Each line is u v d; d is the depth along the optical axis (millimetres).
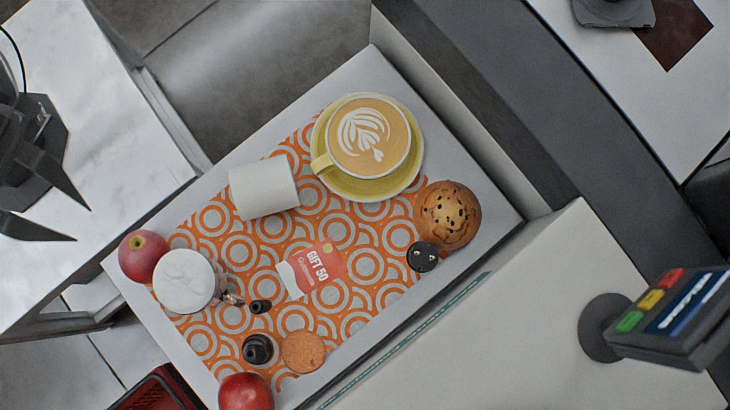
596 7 681
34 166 479
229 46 1560
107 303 1334
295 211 860
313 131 850
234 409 756
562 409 636
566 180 675
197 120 1537
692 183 648
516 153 756
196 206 865
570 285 652
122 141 941
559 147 671
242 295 846
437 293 850
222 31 1566
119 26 1571
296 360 825
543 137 672
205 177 870
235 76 1550
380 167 790
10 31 968
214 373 833
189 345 838
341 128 797
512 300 651
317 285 847
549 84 679
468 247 858
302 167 867
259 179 793
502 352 644
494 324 648
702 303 401
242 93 1545
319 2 1575
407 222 858
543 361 643
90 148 940
